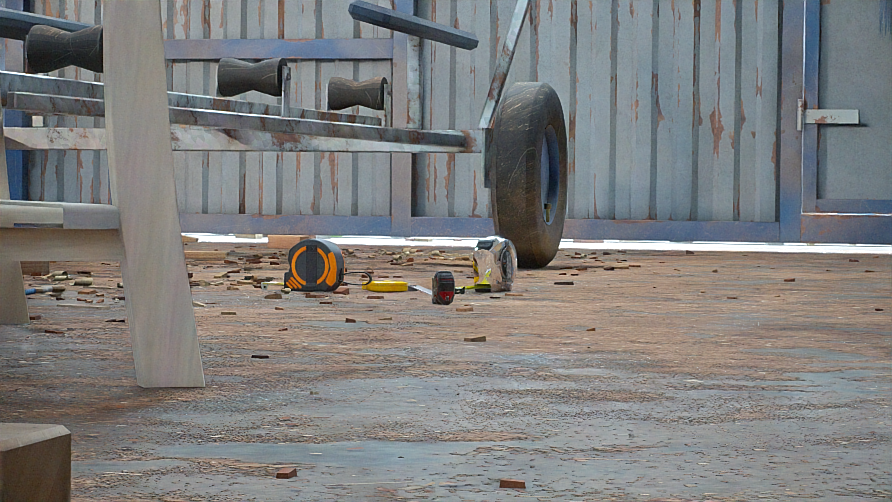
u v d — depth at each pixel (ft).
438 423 5.248
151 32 6.067
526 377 6.590
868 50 21.794
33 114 14.221
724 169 22.168
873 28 21.779
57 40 14.150
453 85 22.821
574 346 7.954
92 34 14.072
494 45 22.718
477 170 22.755
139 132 6.064
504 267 12.275
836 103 21.877
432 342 8.077
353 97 20.262
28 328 8.602
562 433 5.061
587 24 22.500
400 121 22.808
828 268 16.982
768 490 4.123
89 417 5.290
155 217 6.084
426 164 22.919
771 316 10.098
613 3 22.406
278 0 23.216
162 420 5.241
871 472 4.411
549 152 16.642
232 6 23.332
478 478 4.246
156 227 6.085
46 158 23.854
